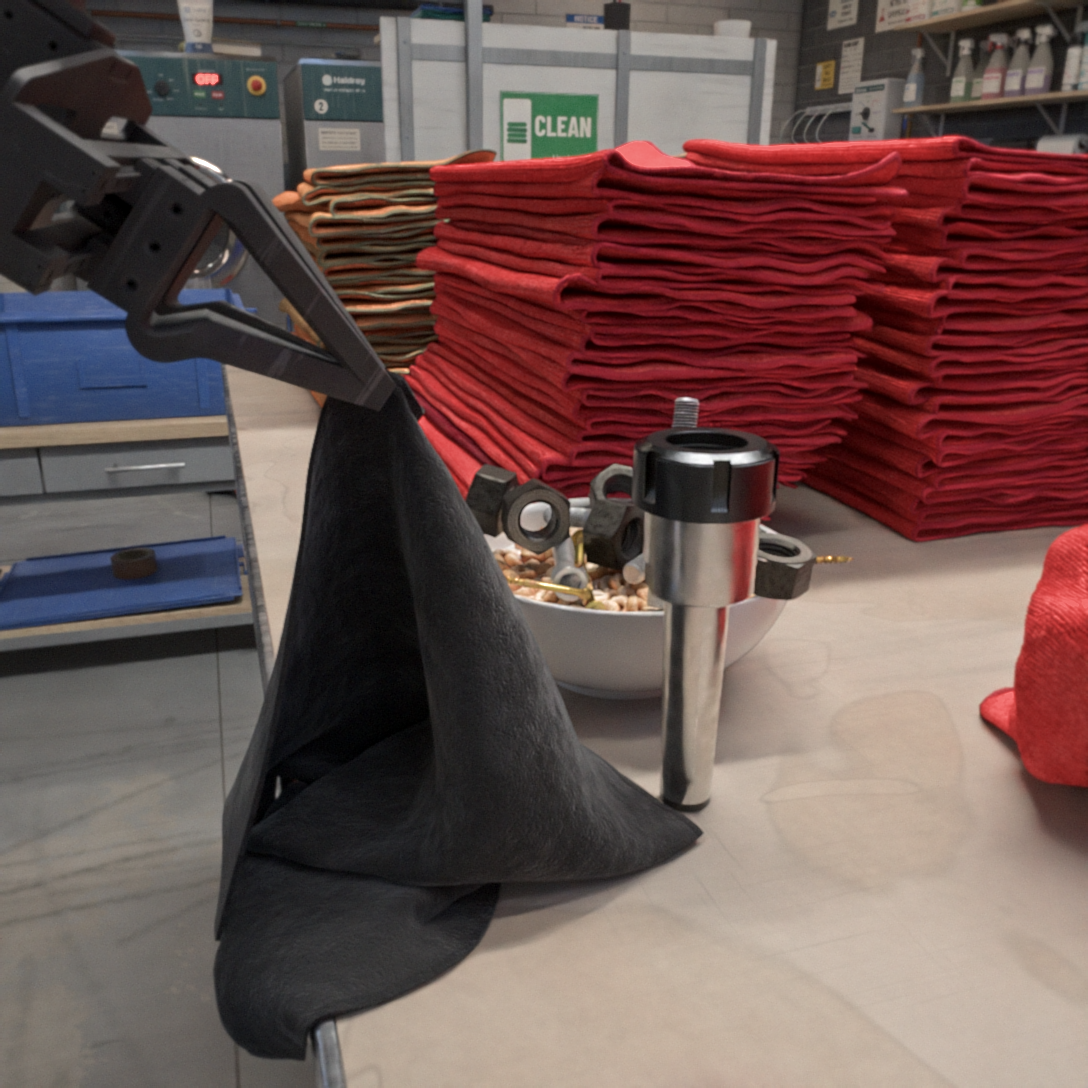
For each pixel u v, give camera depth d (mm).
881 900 348
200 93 4163
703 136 3155
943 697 487
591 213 610
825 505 778
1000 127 4913
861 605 593
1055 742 368
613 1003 303
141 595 2566
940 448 669
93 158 228
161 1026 1475
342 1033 291
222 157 4268
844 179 601
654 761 430
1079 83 4196
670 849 364
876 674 509
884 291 647
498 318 779
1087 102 4429
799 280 614
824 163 770
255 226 284
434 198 984
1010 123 4851
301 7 5535
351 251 979
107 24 5291
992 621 573
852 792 409
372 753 392
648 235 586
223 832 354
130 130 346
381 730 423
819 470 818
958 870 363
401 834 348
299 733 397
